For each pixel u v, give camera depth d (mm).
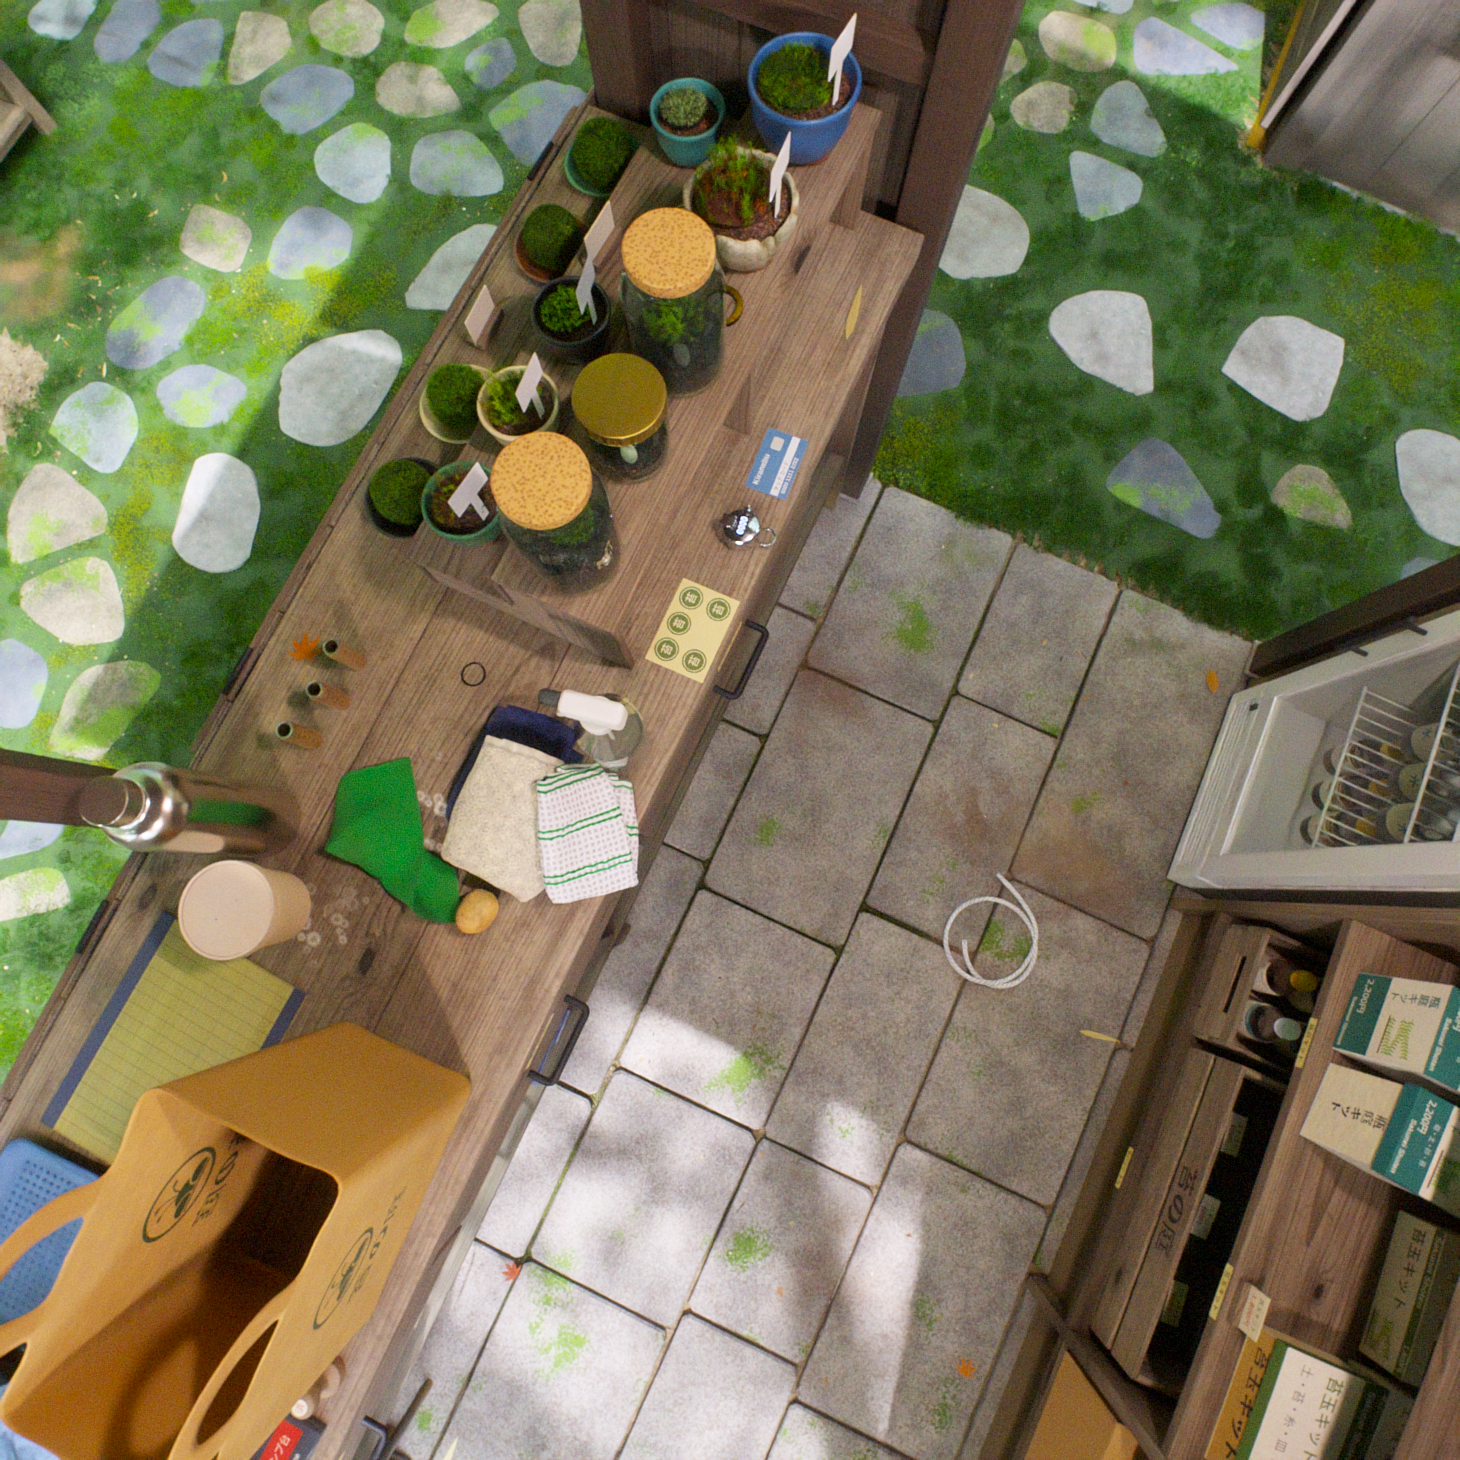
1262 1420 1037
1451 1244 1071
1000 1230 1659
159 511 1937
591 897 955
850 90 873
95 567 1912
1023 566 1909
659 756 984
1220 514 1930
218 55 2172
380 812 954
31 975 1748
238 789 857
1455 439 1957
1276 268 2048
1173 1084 1519
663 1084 1712
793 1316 1632
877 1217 1664
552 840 899
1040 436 1961
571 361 959
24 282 2051
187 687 1861
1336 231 2068
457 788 943
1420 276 2045
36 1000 1738
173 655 1874
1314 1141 1156
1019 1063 1716
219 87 2152
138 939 947
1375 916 1188
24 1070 920
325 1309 695
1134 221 2072
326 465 1956
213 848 833
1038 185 2091
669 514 856
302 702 996
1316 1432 1032
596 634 893
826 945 1779
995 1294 1638
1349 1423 1033
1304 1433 1032
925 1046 1723
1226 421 1973
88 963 942
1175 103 2128
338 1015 932
